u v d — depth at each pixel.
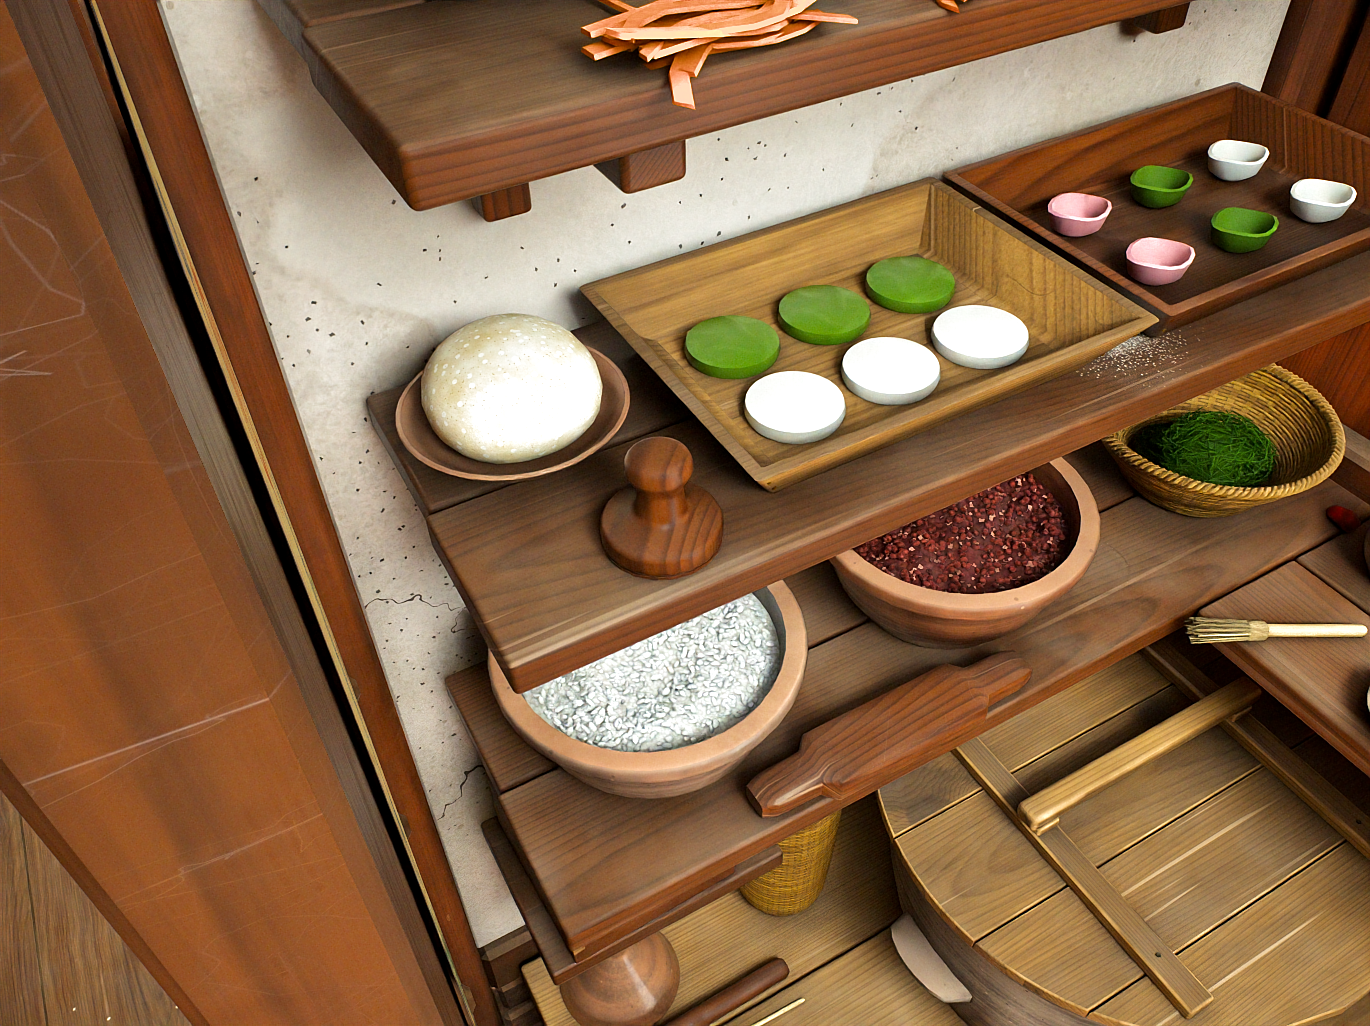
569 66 0.421
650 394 0.730
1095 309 0.725
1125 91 0.948
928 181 0.838
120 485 0.095
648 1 0.469
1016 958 0.971
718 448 0.688
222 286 0.587
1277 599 0.980
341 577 0.758
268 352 0.635
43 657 0.102
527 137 0.394
